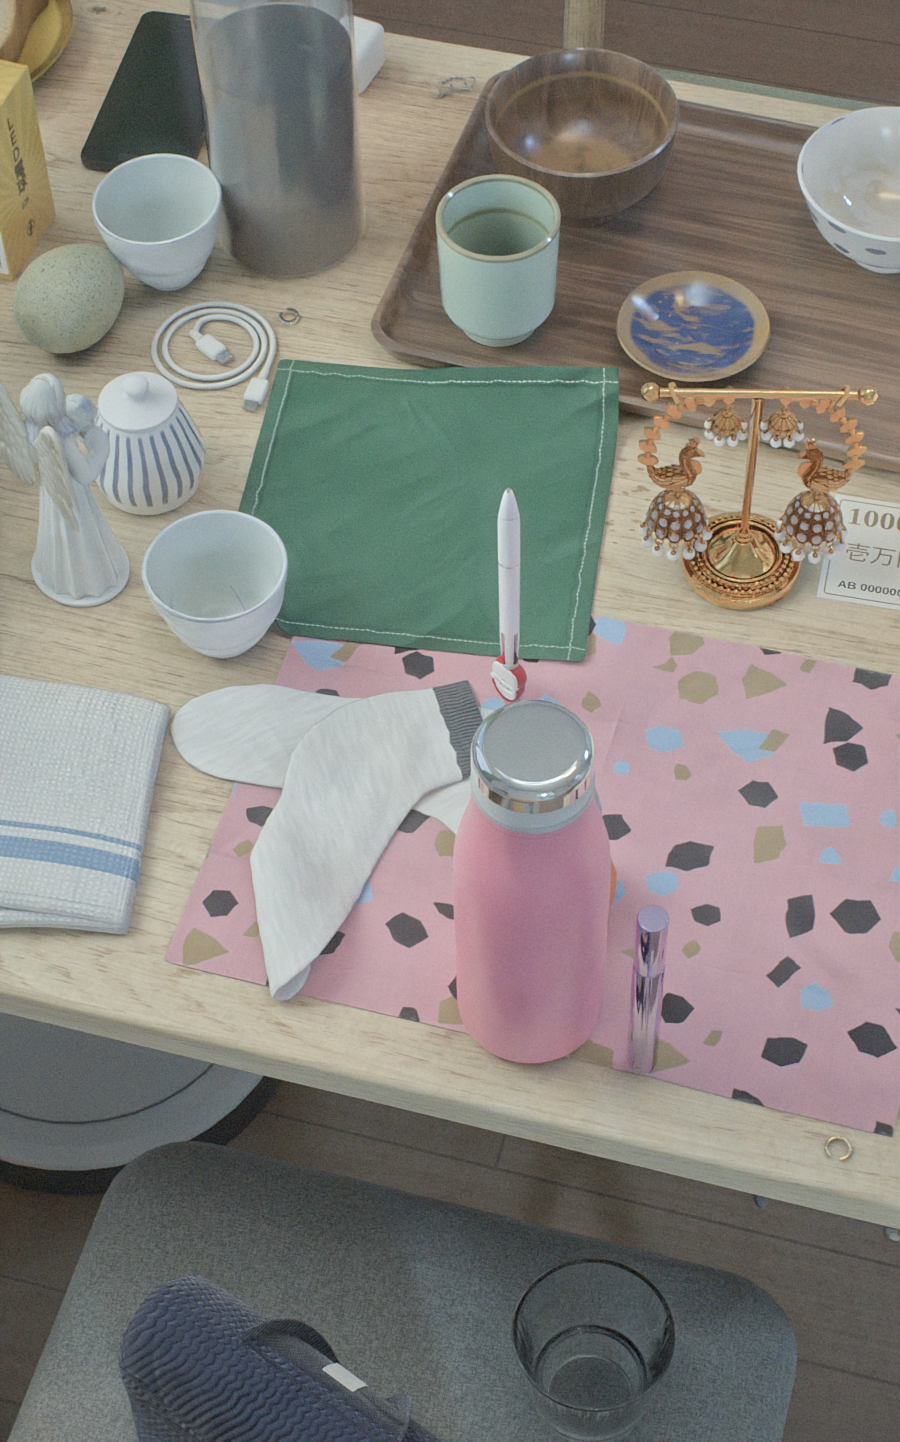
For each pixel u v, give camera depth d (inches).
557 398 60.68
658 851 53.91
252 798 54.91
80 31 69.39
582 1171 80.13
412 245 63.41
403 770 54.91
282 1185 60.99
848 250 61.66
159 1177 61.15
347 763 55.16
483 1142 80.78
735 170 65.41
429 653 57.02
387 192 65.53
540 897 46.31
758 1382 57.97
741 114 65.85
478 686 56.47
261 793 54.98
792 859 53.72
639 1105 50.57
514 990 48.70
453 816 54.43
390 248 64.37
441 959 52.53
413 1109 51.53
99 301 61.19
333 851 53.89
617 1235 78.88
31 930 53.20
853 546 58.51
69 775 54.83
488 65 68.22
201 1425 52.04
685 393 53.88
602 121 65.19
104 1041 79.24
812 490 56.92
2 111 60.93
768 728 55.65
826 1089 50.64
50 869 53.43
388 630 57.37
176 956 52.72
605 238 64.12
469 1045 51.42
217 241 64.66
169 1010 52.04
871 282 63.03
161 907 53.44
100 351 62.58
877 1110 50.35
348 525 59.18
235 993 52.23
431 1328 58.68
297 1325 52.94
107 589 58.16
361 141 66.64
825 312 62.49
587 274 63.42
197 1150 61.64
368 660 56.95
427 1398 57.73
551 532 58.89
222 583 57.36
